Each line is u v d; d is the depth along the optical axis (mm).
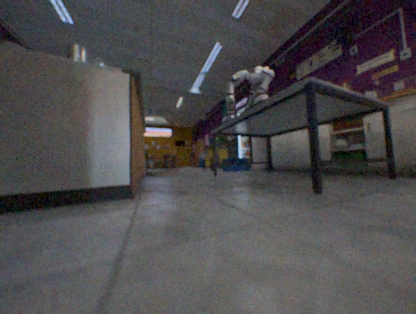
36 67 815
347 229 455
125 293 253
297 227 480
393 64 1905
